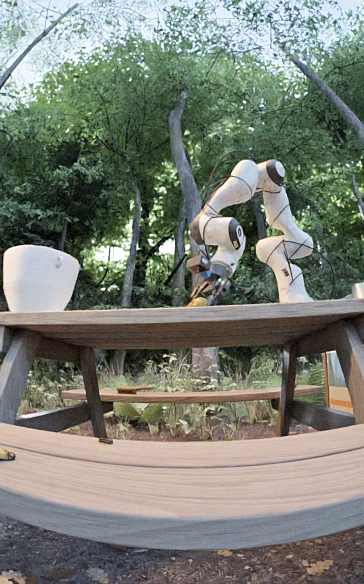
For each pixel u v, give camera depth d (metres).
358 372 0.556
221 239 0.847
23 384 0.702
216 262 0.869
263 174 0.977
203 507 0.195
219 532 0.171
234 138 4.784
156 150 8.470
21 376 0.698
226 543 0.166
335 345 0.687
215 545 0.167
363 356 0.571
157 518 0.181
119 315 0.658
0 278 4.174
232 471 0.281
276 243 1.064
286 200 1.048
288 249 1.045
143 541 0.173
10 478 0.219
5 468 0.243
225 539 0.168
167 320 0.641
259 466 0.288
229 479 0.257
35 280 0.817
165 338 0.916
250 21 3.952
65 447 0.370
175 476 0.275
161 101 5.386
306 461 0.279
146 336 0.863
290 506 0.176
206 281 0.873
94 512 0.185
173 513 0.185
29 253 0.820
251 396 1.307
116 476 0.270
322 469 0.243
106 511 0.186
